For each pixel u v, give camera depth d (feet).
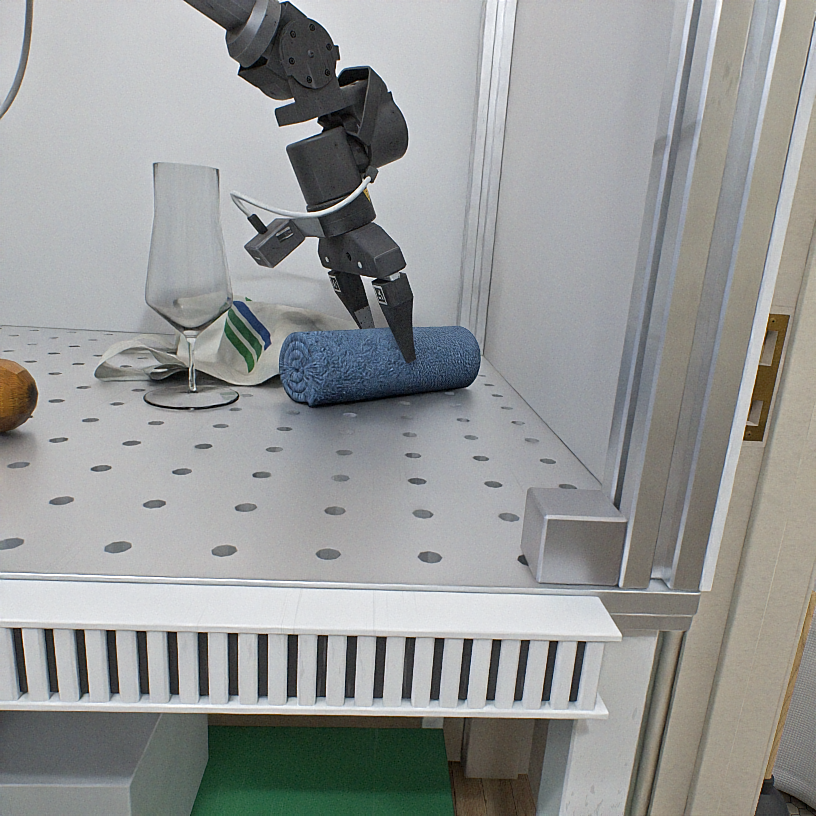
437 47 2.713
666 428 0.895
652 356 0.885
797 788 3.941
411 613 0.880
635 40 1.325
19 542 1.000
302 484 1.286
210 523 1.089
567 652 0.869
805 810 3.963
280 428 1.663
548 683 0.892
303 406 1.876
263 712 0.865
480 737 3.953
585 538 0.941
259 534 1.061
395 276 1.764
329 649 0.849
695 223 0.822
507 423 1.837
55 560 0.938
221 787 2.994
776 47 0.772
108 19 2.621
